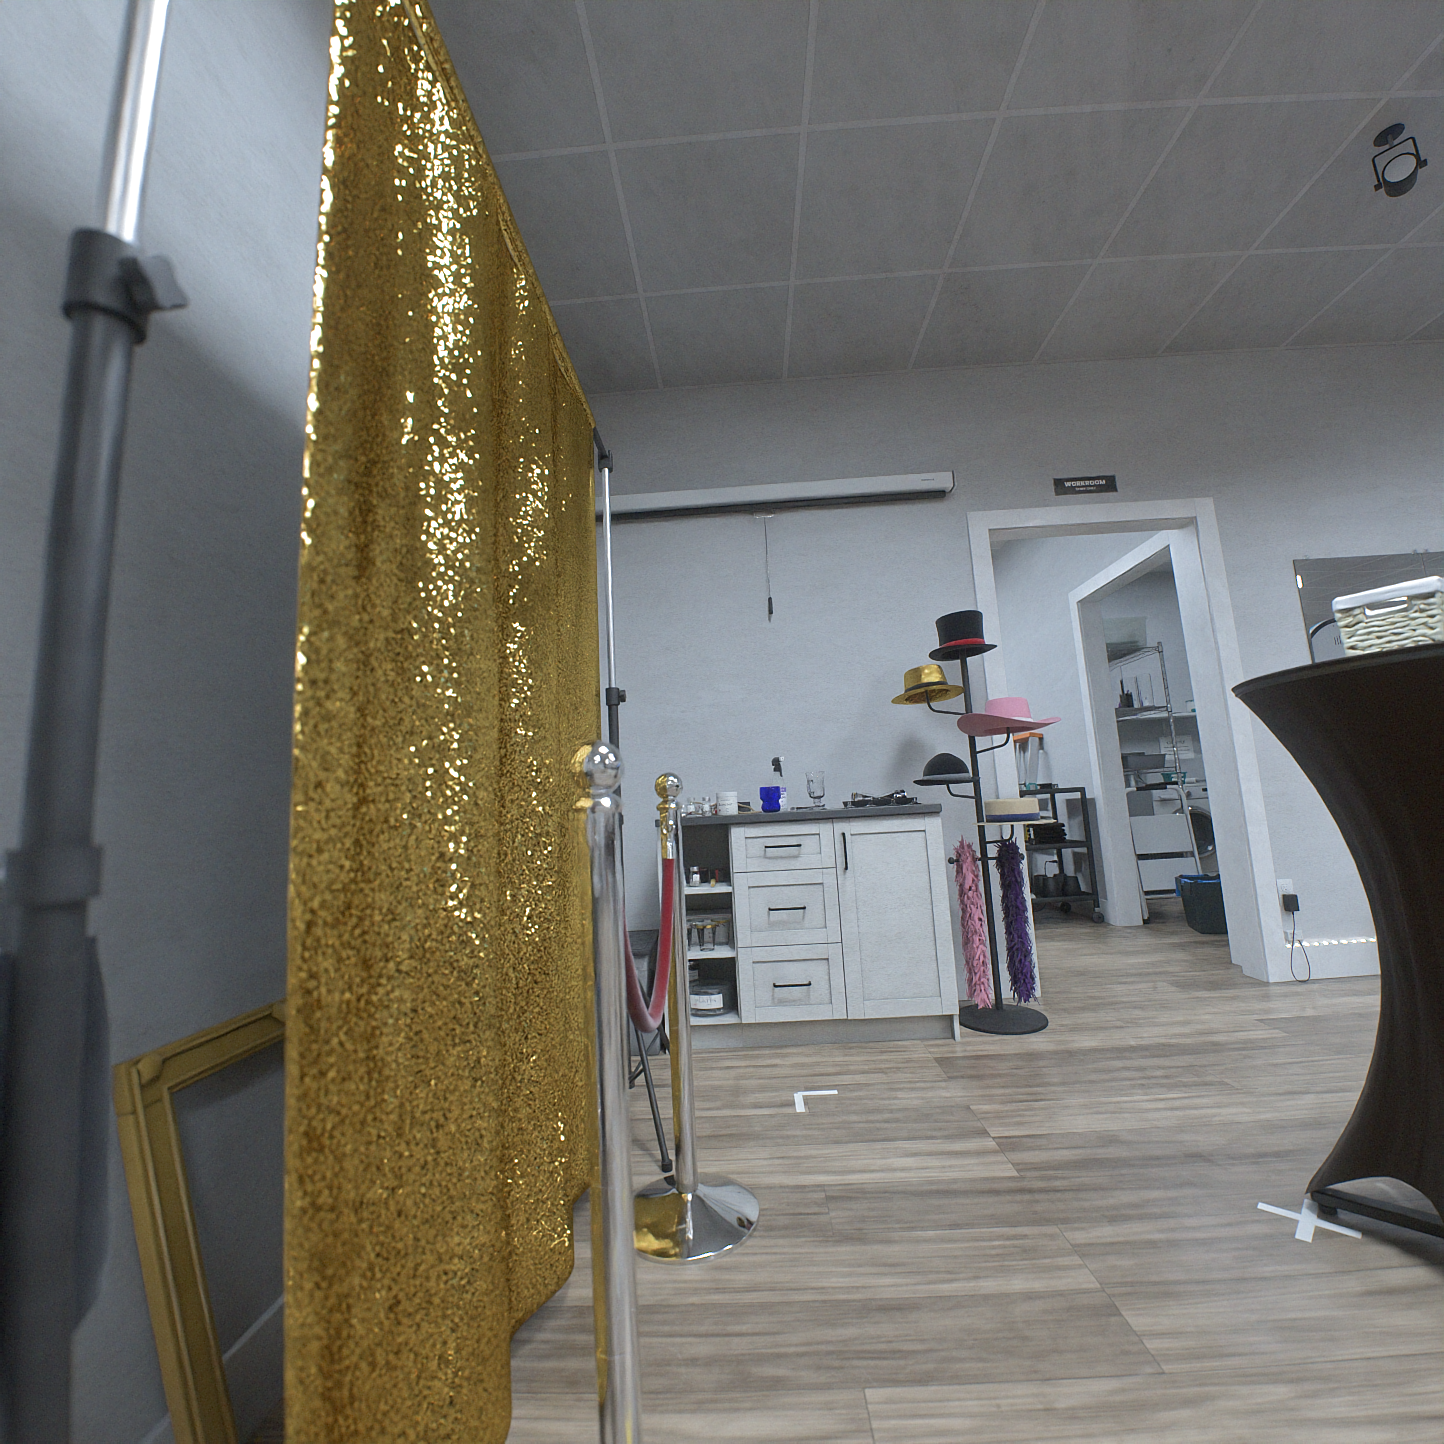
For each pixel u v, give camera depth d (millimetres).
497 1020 907
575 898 1483
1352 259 2543
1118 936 3739
